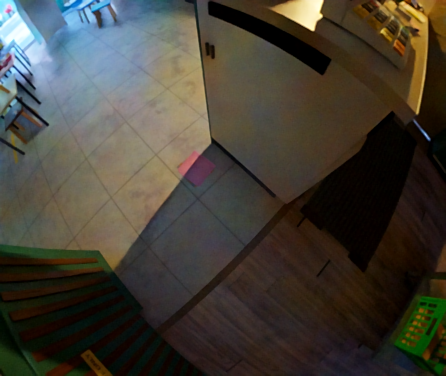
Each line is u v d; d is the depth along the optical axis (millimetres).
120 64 1503
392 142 1238
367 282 955
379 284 944
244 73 524
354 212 1085
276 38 340
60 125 1322
